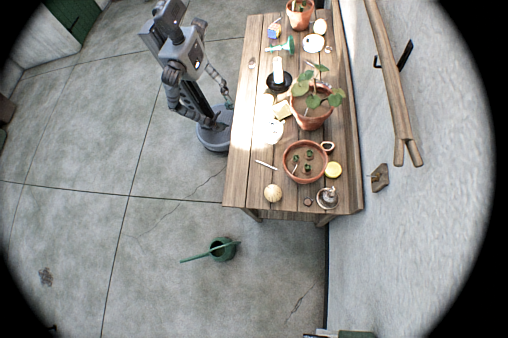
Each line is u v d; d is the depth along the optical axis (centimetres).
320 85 91.6
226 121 190.0
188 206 192.7
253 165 102.0
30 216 229.8
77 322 173.8
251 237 172.1
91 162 235.9
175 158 213.6
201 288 165.8
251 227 174.9
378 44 48.7
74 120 269.2
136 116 245.3
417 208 41.0
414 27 39.9
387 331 46.8
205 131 190.9
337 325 100.1
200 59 122.0
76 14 315.3
